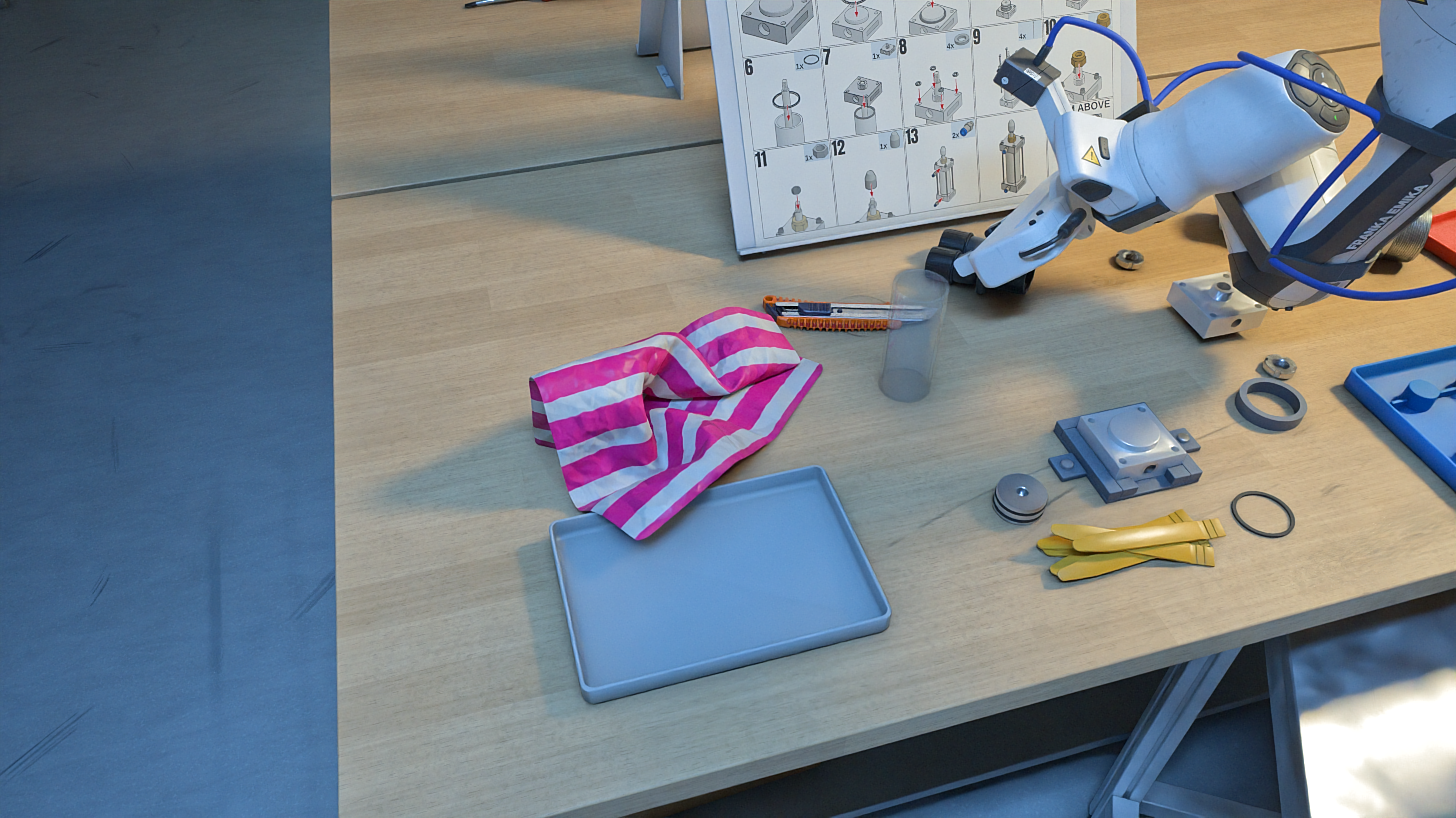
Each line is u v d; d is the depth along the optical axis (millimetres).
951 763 1316
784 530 776
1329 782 780
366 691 682
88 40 3374
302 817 1492
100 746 1573
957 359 920
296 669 1669
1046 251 847
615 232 1067
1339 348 929
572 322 961
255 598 1770
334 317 967
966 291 992
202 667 1672
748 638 707
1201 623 718
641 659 696
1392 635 874
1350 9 1459
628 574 747
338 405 881
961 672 691
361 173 1153
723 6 957
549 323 960
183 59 3270
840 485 812
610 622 717
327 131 2934
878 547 767
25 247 2527
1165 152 804
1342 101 690
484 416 870
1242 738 1574
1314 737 807
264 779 1534
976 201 1070
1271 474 819
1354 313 965
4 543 1859
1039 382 898
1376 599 746
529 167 1163
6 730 1593
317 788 1523
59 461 2006
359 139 1207
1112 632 713
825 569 749
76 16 3511
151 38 3383
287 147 2870
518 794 631
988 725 1354
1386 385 889
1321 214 769
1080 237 900
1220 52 1362
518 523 786
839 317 947
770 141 1001
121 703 1626
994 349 930
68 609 1755
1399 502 797
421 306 979
